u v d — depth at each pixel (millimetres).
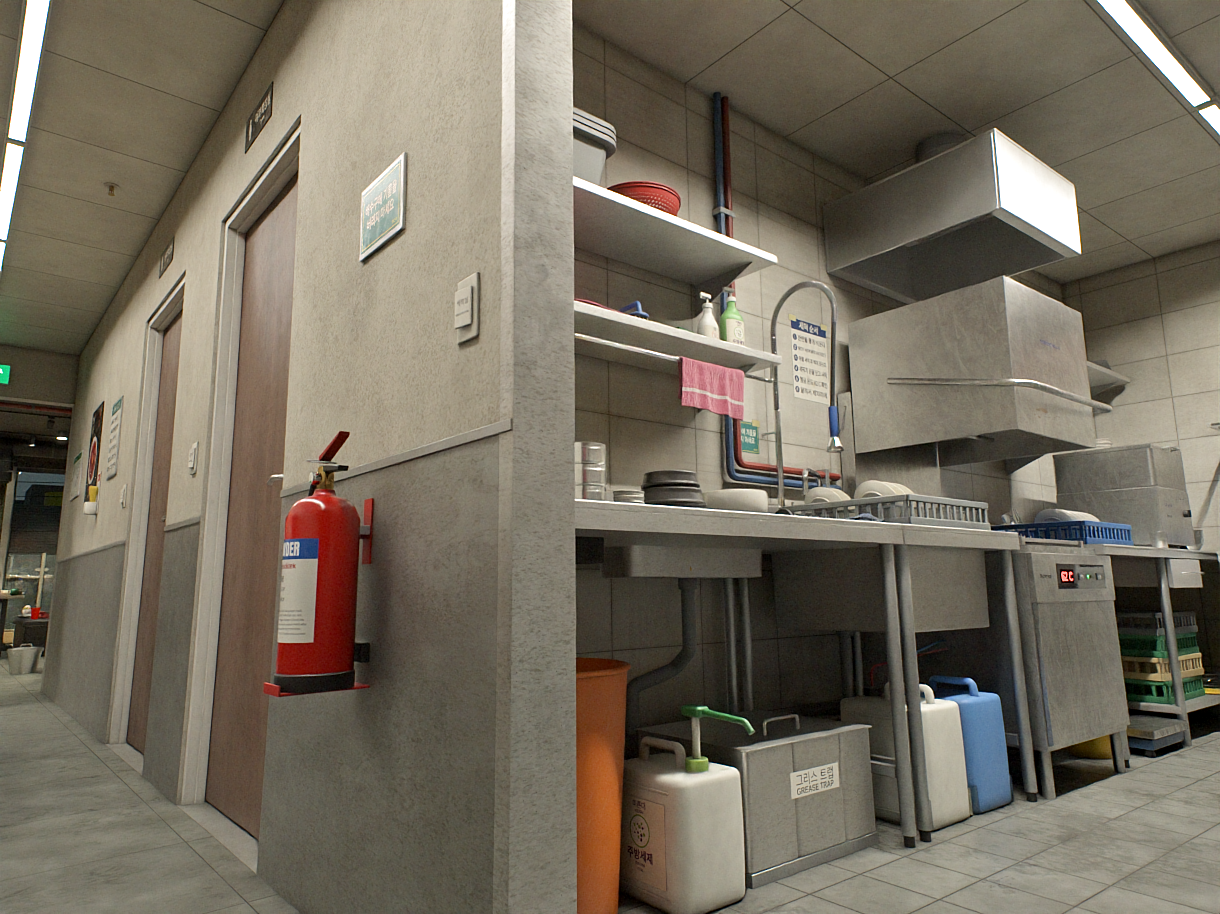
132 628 3934
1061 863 2050
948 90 3138
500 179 1406
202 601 2814
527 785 1217
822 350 3395
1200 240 4574
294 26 2511
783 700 2928
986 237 3667
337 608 1570
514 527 1266
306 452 2067
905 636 2296
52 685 5622
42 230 4265
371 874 1529
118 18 2716
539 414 1327
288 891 1847
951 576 2588
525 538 1276
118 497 4318
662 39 2815
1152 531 3912
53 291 5111
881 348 3263
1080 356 3263
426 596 1471
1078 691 2820
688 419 2816
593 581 2447
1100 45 2911
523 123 1393
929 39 2848
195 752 2741
